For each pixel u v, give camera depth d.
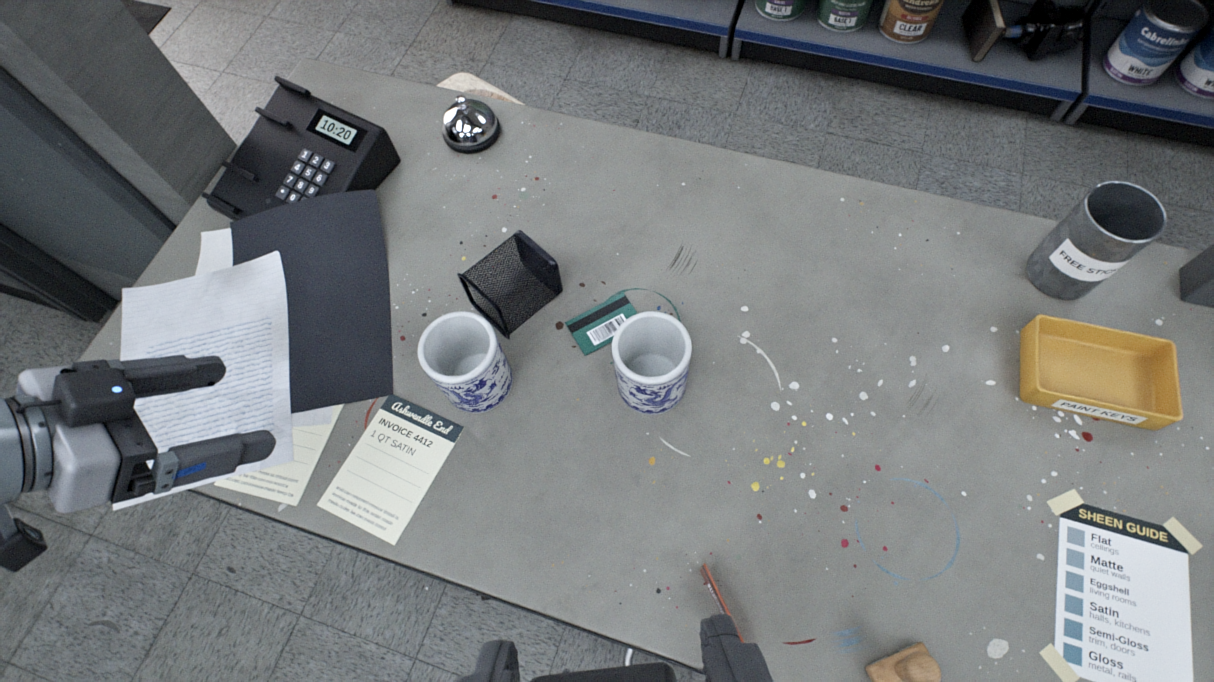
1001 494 0.712
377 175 0.915
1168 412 0.720
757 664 0.191
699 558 0.694
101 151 0.865
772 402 0.768
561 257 0.868
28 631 1.558
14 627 1.562
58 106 0.789
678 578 0.686
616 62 2.316
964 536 0.694
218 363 0.543
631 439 0.755
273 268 0.869
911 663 0.581
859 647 0.652
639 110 2.212
